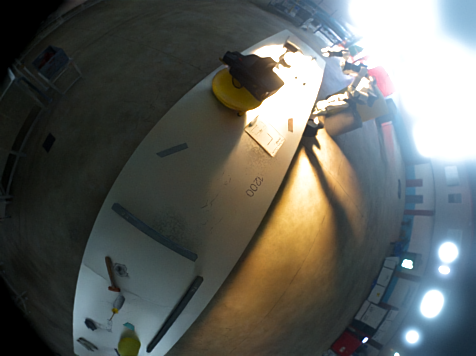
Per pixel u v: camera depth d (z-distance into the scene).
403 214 7.301
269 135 1.008
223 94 0.735
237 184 0.907
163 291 0.694
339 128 2.170
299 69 1.219
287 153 1.060
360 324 3.013
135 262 0.660
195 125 0.837
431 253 2.830
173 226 0.763
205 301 0.779
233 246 0.875
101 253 0.583
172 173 0.780
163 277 0.708
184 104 0.817
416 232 5.315
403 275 4.530
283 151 1.048
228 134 0.906
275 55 1.152
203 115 0.856
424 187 5.826
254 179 0.949
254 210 0.937
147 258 0.690
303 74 1.274
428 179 5.522
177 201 0.781
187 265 0.768
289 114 1.106
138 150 0.715
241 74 0.593
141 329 0.572
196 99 0.844
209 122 0.868
